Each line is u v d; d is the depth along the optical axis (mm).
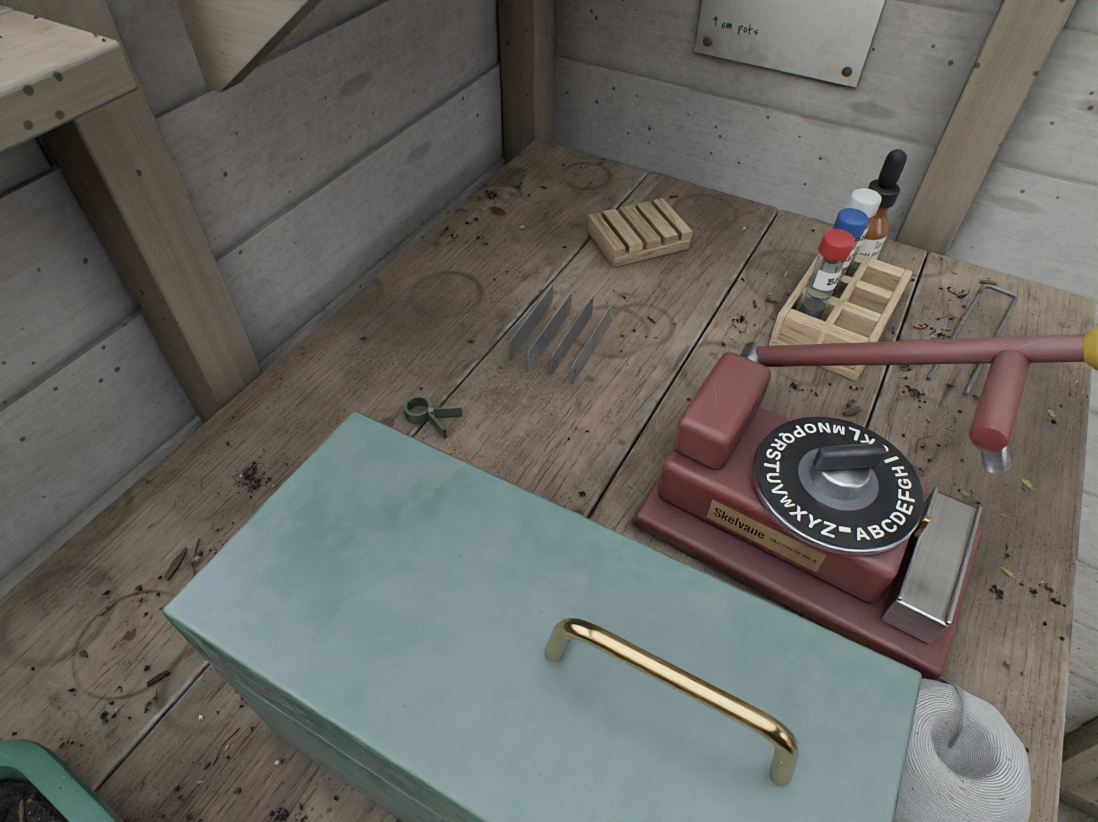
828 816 224
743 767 234
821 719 244
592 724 243
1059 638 416
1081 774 1080
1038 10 517
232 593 275
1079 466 500
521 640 263
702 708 246
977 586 438
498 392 547
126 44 427
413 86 672
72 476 508
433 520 297
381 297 623
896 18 603
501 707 247
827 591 417
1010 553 453
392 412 534
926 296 624
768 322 601
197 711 388
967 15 577
